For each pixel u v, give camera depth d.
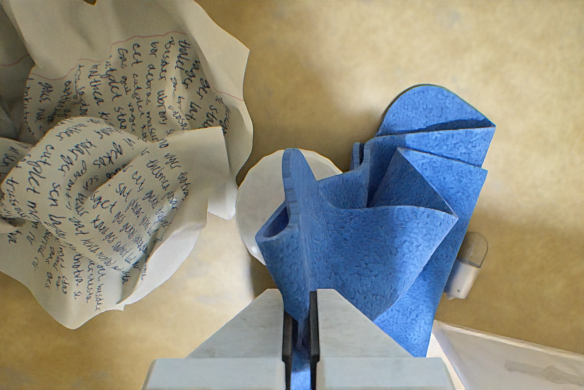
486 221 0.234
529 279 0.247
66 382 0.257
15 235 0.225
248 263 0.236
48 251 0.222
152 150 0.175
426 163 0.211
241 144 0.198
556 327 0.259
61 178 0.164
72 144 0.166
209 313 0.246
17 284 0.235
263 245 0.115
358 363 0.104
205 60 0.178
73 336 0.247
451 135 0.207
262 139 0.214
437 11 0.198
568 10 0.200
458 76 0.208
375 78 0.206
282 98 0.208
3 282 0.234
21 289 0.236
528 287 0.249
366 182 0.185
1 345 0.247
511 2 0.198
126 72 0.197
